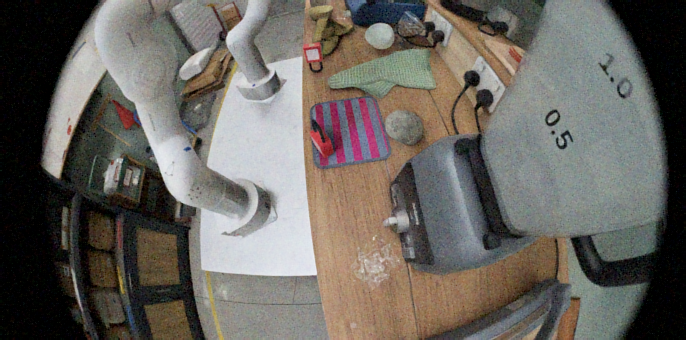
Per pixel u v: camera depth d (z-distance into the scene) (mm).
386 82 407
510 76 254
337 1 638
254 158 527
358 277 288
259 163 521
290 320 977
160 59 94
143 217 711
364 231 312
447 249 165
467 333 207
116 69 54
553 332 111
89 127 350
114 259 449
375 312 267
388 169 347
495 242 132
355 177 344
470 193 160
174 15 917
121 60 53
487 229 148
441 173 175
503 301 252
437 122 380
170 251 897
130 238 563
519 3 216
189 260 1088
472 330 210
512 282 262
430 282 279
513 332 181
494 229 132
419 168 208
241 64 453
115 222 529
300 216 468
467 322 247
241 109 597
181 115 1579
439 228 175
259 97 580
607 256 124
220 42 2082
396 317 262
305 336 939
